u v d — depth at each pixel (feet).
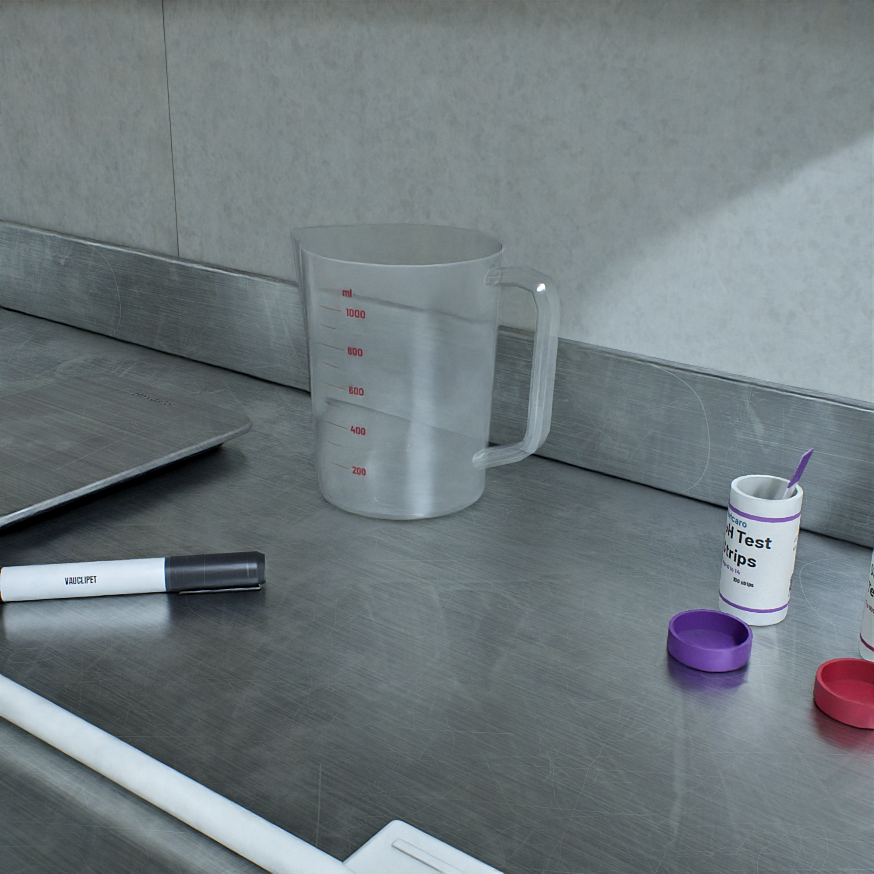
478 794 1.513
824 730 1.654
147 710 1.675
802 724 1.667
